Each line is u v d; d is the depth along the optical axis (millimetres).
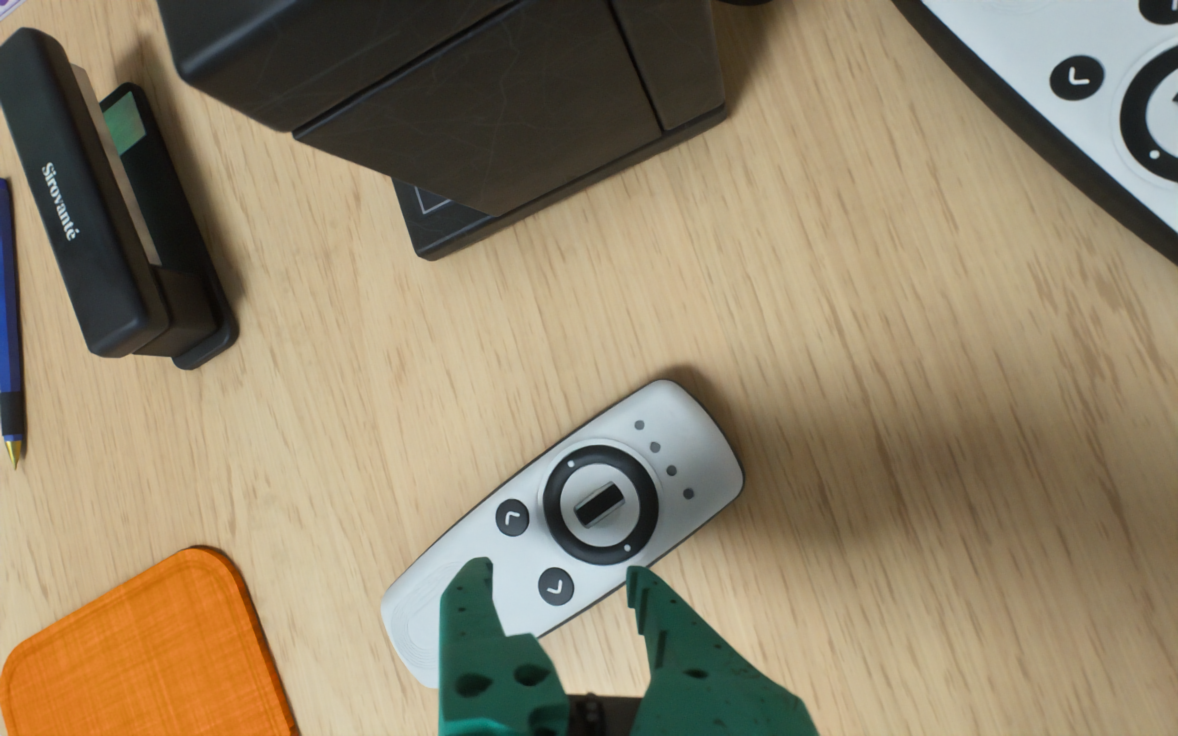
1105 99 159
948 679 182
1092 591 173
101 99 293
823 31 200
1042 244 180
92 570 282
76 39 300
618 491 192
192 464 268
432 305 237
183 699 259
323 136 141
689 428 188
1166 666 167
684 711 98
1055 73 163
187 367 265
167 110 281
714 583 203
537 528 199
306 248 255
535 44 136
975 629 181
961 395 184
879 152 194
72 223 234
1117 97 158
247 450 260
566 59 144
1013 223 182
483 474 228
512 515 201
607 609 212
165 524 271
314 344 252
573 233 222
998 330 182
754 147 205
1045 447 178
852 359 193
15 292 305
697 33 152
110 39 293
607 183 219
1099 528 173
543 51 139
